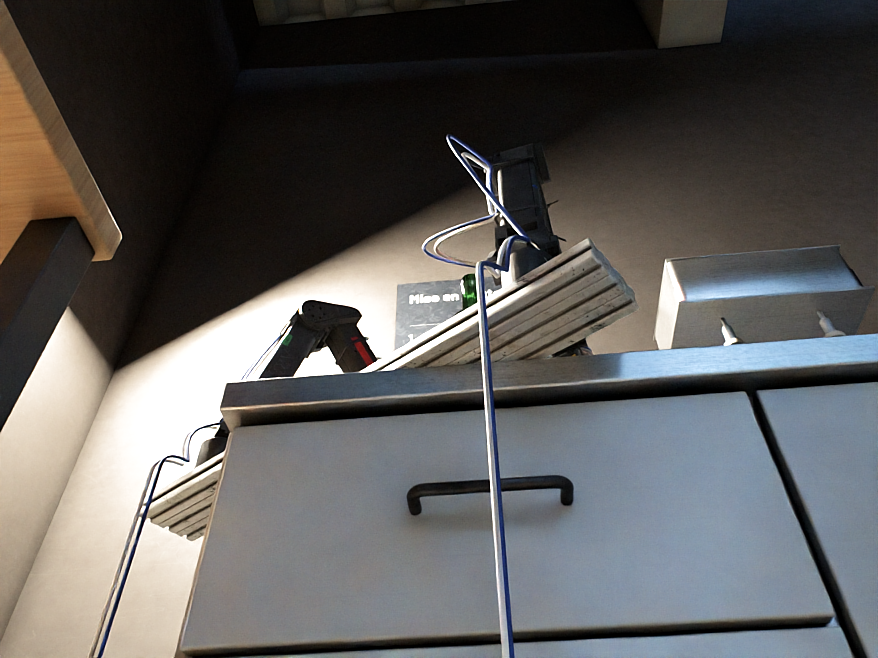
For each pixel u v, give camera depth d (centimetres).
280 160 249.8
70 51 174.5
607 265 71.4
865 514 63.5
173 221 226.0
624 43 288.9
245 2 319.5
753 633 57.3
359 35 320.1
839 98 243.4
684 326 141.6
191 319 194.8
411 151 245.7
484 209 217.8
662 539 63.7
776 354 74.8
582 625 59.0
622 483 68.1
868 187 207.4
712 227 201.3
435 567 63.8
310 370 177.0
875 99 240.8
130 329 193.3
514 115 256.4
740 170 219.4
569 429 73.1
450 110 263.5
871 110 236.2
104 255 63.0
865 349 74.2
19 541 142.3
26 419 147.4
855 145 222.9
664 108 249.8
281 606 62.6
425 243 103.7
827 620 58.3
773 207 205.1
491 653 58.1
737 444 69.9
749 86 255.0
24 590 142.0
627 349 171.9
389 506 68.7
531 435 73.0
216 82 274.5
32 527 146.6
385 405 76.8
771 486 66.3
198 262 212.7
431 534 66.2
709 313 139.2
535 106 259.5
